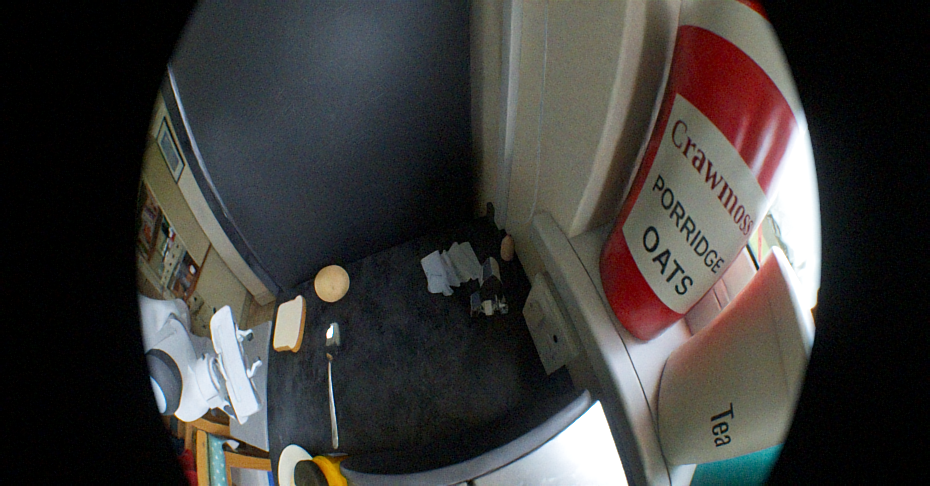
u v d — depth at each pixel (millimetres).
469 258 361
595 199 162
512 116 225
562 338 170
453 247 371
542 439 75
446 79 257
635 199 110
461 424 217
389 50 194
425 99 266
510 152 261
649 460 63
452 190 404
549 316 190
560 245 183
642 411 90
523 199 271
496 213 353
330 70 167
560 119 154
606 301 148
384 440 194
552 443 73
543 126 182
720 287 73
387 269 354
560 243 184
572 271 166
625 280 122
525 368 259
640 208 102
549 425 78
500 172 291
